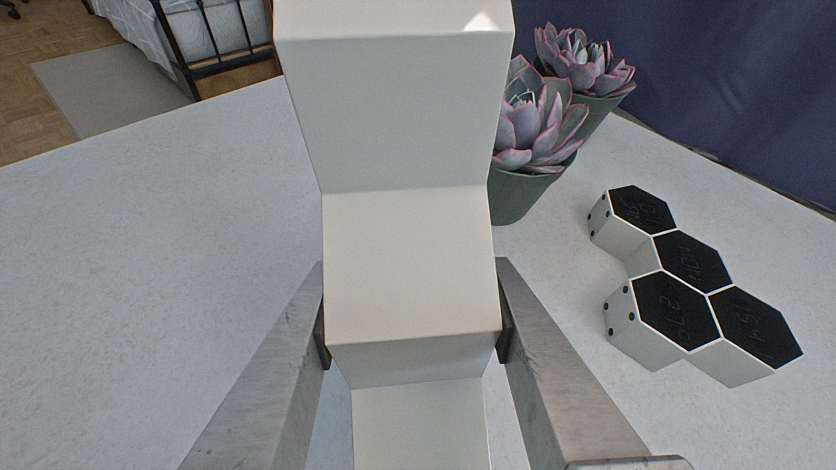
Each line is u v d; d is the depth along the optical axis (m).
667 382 0.328
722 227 0.481
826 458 0.298
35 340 0.292
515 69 0.411
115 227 0.375
